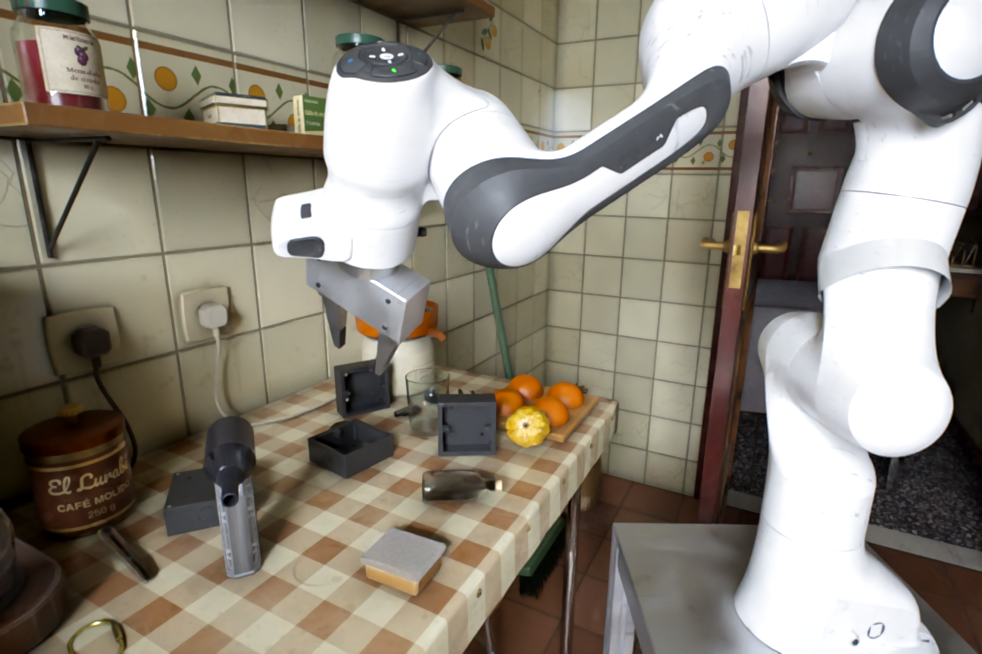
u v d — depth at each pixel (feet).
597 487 6.342
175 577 1.796
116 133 1.763
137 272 2.466
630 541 2.718
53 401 2.235
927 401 1.568
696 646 2.102
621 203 6.359
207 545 1.956
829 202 16.997
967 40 1.337
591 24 6.082
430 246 4.519
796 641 2.042
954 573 5.465
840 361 1.726
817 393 1.787
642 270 6.414
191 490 2.096
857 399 1.632
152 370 2.584
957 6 1.326
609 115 6.207
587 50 6.165
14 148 2.025
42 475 1.900
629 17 5.885
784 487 2.028
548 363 7.269
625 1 5.869
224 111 2.358
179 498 2.042
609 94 6.157
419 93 1.293
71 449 1.900
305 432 2.849
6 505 2.108
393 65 1.278
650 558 2.596
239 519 1.751
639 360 6.672
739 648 2.096
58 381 2.248
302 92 3.159
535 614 4.855
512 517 2.150
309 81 3.194
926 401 1.568
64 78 1.706
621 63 6.026
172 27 2.465
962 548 5.851
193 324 2.709
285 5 2.982
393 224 1.518
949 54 1.356
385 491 2.317
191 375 2.766
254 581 1.784
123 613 1.644
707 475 3.814
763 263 18.252
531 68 5.782
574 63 6.263
